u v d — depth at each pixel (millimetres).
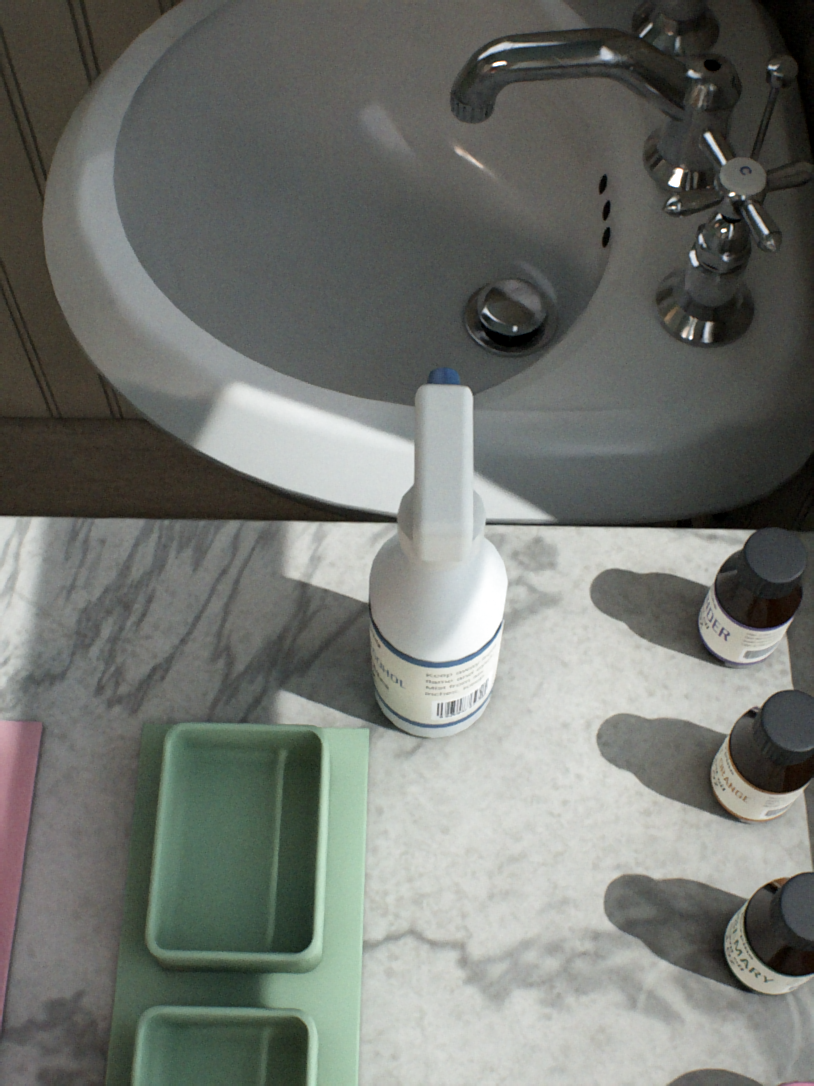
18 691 574
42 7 996
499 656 583
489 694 557
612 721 570
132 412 1462
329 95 923
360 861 540
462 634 481
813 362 738
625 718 571
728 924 525
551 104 883
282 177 920
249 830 542
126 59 822
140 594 595
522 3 861
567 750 564
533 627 589
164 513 1611
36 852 544
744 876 541
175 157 858
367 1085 505
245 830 542
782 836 549
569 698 575
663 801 555
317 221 928
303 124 923
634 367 725
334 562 603
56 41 1024
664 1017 517
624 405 712
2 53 1034
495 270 939
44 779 557
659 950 528
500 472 705
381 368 892
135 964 521
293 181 924
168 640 585
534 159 920
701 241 691
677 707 573
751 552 526
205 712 571
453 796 555
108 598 594
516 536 609
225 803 547
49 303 1301
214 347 726
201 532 609
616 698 575
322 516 1611
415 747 565
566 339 743
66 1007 517
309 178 929
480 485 708
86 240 760
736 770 518
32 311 1312
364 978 523
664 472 707
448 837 548
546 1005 519
